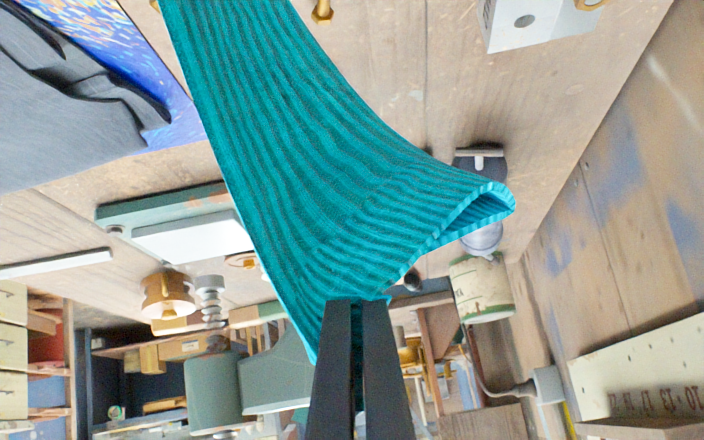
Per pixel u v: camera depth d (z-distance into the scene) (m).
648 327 0.706
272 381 0.595
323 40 0.415
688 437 0.527
